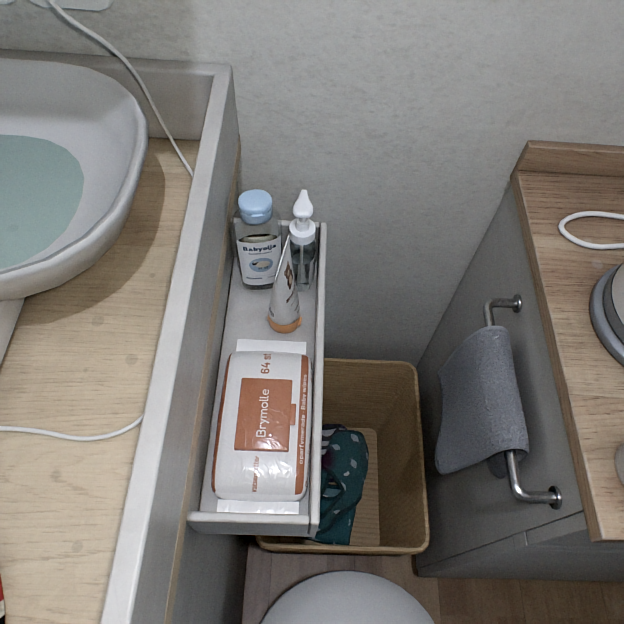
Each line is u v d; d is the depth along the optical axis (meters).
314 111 0.613
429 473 1.059
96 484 0.421
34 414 0.447
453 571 0.971
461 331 0.890
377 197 0.737
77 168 0.528
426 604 1.187
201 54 0.553
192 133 0.617
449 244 0.827
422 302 0.982
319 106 0.607
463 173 0.694
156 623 0.353
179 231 0.558
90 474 0.425
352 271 0.897
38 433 0.436
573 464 0.498
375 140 0.649
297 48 0.545
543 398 0.578
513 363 0.614
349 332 1.092
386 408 1.269
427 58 0.552
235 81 0.580
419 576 1.114
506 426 0.555
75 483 0.421
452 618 1.176
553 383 0.557
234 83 0.583
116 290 0.515
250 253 0.602
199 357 0.457
